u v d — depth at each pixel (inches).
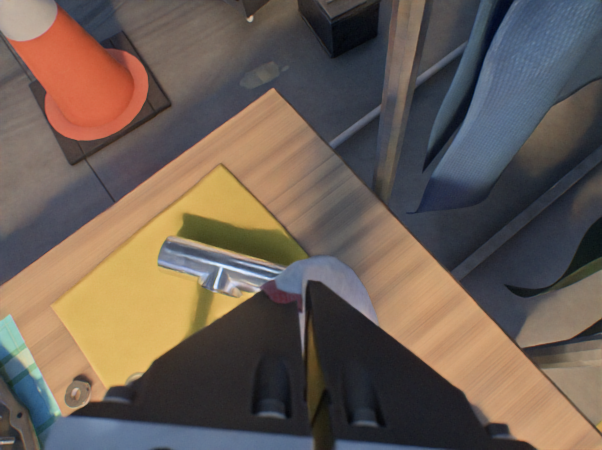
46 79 49.25
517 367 20.98
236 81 57.06
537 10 17.52
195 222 24.79
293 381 3.69
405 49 16.14
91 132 55.73
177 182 25.81
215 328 4.22
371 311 11.01
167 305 23.47
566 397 20.47
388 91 18.85
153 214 25.32
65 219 53.29
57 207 53.91
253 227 24.36
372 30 55.58
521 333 44.30
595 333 29.70
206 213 24.90
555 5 17.83
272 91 27.11
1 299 24.62
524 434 20.09
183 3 62.02
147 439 2.88
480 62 26.80
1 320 24.20
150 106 56.12
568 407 20.25
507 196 48.81
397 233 23.57
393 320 22.20
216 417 3.18
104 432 2.86
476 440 3.40
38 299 24.40
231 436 2.99
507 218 48.05
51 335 23.70
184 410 3.19
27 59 46.99
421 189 50.05
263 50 58.17
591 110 51.00
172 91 57.56
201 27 60.37
